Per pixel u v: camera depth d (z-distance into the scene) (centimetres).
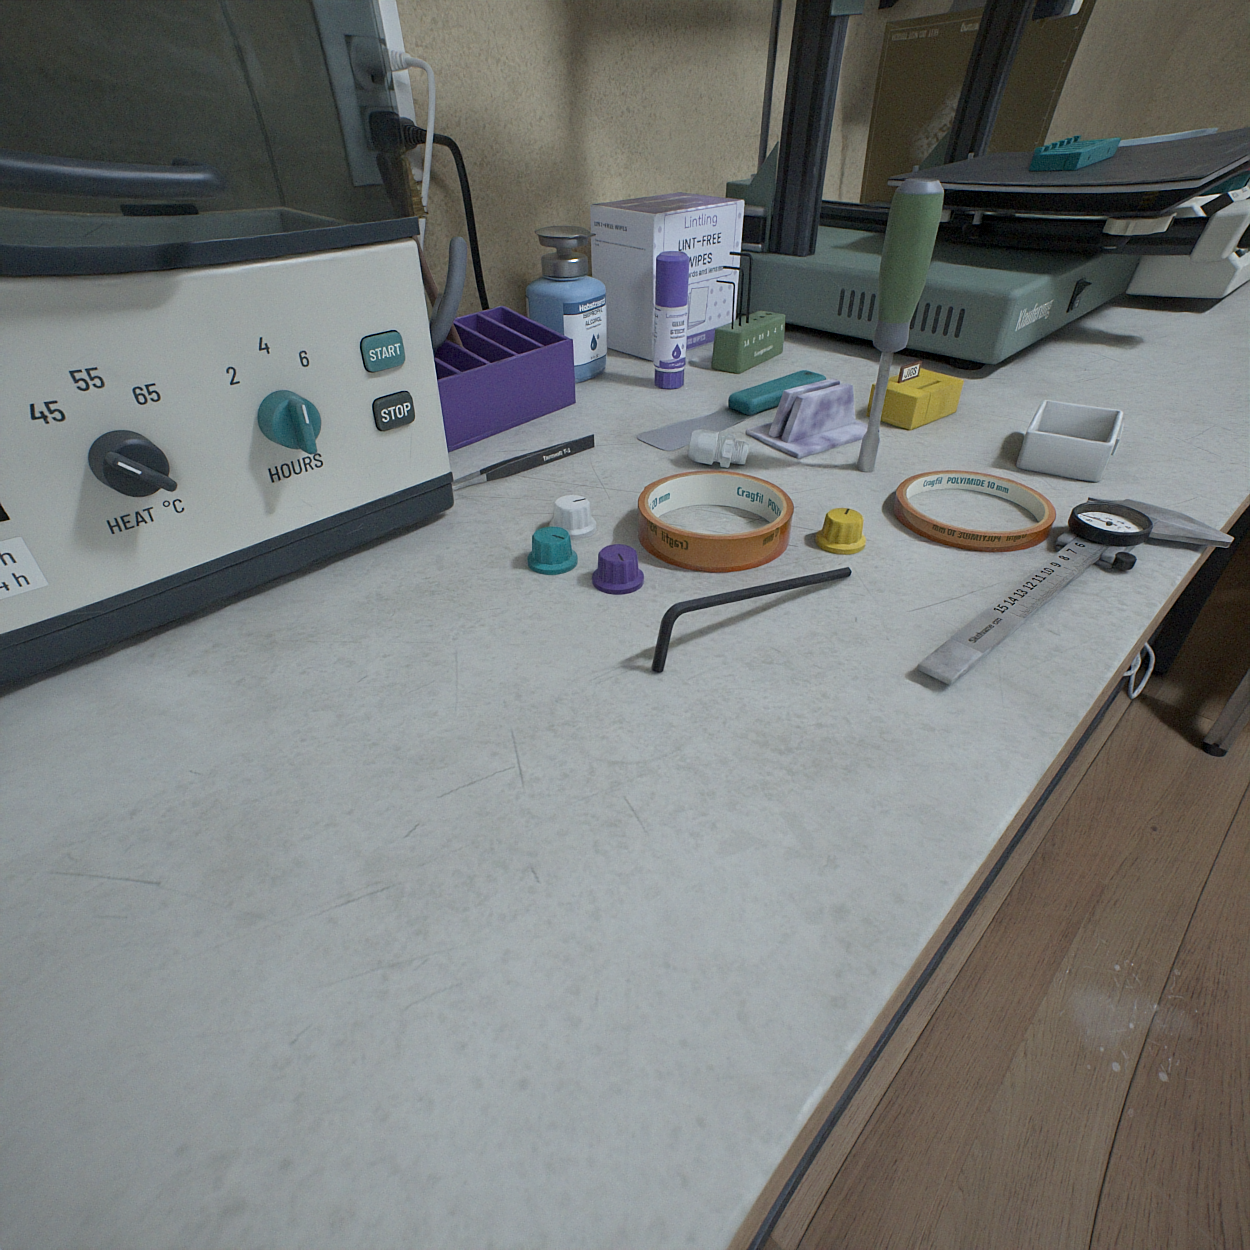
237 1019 22.5
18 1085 21.6
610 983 23.3
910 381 59.8
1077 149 71.9
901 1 112.7
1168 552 43.8
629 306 71.6
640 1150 19.8
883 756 30.9
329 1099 20.8
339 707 33.3
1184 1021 101.9
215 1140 20.2
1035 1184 87.5
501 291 82.0
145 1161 20.0
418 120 69.1
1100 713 125.2
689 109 91.2
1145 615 38.8
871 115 111.3
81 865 26.9
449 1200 19.0
